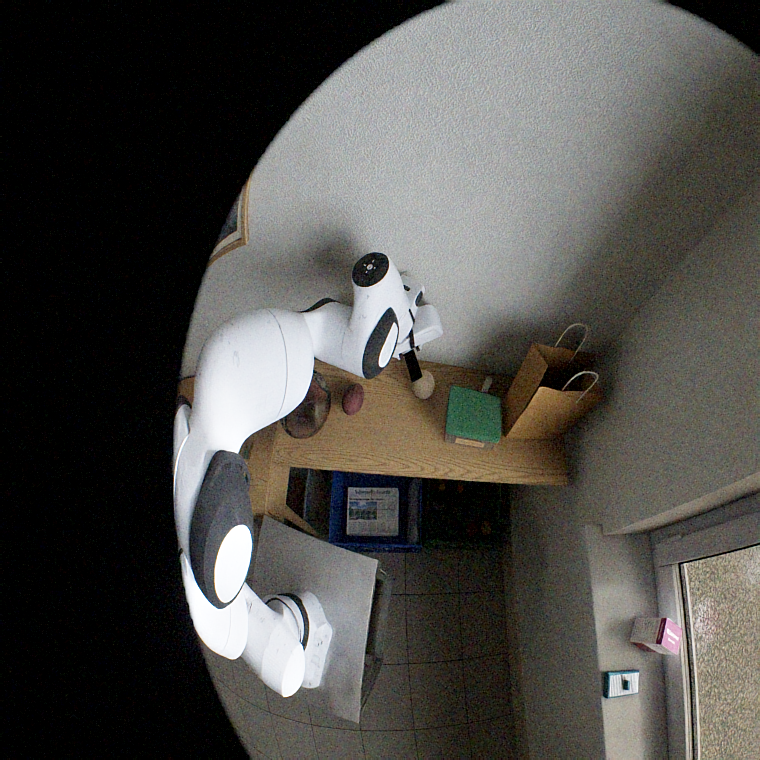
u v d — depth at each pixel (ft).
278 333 0.657
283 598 1.426
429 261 1.819
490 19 0.577
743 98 0.848
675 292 2.105
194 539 0.292
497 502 5.323
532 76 0.930
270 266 1.302
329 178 1.056
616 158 1.360
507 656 5.109
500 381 3.078
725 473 1.701
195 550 0.291
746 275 1.527
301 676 1.055
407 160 1.184
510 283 2.122
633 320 2.573
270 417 0.704
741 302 1.579
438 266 1.873
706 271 1.821
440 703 4.303
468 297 2.173
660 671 2.752
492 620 5.178
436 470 2.512
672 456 2.121
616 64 0.869
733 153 1.214
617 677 2.422
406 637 4.376
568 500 3.512
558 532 3.697
